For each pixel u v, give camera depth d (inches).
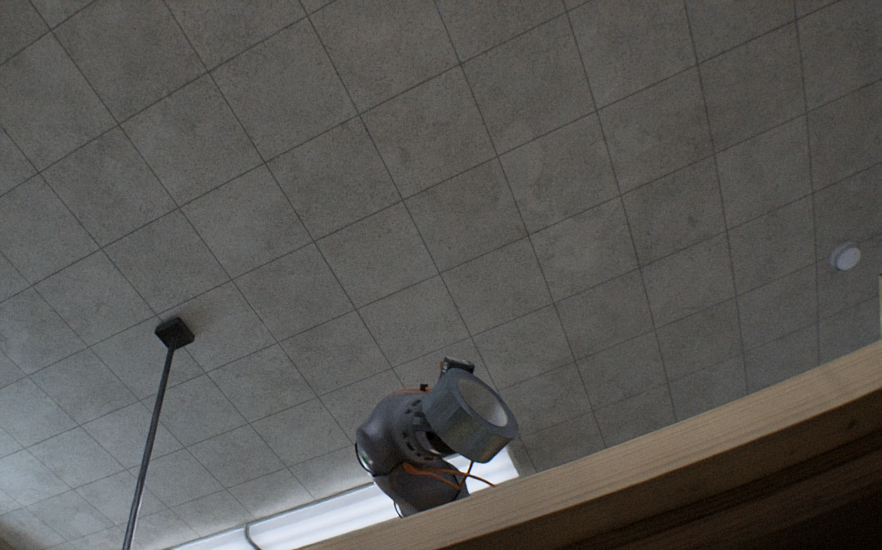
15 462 104.73
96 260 81.41
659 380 94.05
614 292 84.46
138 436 100.57
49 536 117.29
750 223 78.16
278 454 102.93
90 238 79.51
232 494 109.05
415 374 92.84
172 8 63.80
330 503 108.28
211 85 68.49
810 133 70.84
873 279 83.31
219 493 108.90
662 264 81.84
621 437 101.40
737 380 94.36
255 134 71.75
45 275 82.74
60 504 111.31
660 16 63.75
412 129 71.40
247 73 67.75
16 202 76.51
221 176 74.72
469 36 65.42
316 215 77.73
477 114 70.34
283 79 68.15
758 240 79.63
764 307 86.09
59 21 64.33
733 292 84.53
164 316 86.63
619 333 88.61
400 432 39.09
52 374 92.92
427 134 71.74
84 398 95.74
